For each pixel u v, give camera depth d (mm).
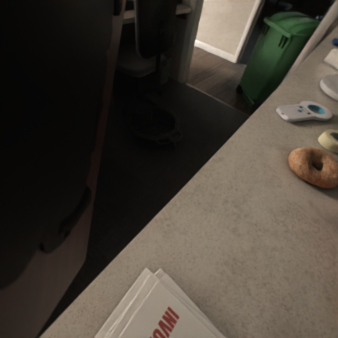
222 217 262
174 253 224
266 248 241
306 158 323
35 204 54
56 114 58
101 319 178
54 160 61
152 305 174
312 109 490
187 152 1588
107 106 133
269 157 352
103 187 1278
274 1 4224
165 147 1593
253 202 284
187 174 1440
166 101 2035
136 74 1460
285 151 369
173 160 1512
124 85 2137
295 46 1544
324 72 665
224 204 276
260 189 301
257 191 298
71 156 76
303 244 251
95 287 193
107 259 1003
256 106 2007
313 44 1374
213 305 196
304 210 286
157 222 246
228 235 246
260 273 221
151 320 167
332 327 199
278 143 382
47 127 54
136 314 169
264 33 1782
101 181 1305
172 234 238
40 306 70
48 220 63
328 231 269
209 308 194
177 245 230
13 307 53
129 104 1768
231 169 321
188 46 1993
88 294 188
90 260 990
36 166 51
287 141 390
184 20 1869
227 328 186
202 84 2386
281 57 1604
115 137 1593
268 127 414
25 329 62
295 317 199
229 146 357
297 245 249
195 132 1767
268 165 338
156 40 1357
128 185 1313
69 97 66
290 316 199
